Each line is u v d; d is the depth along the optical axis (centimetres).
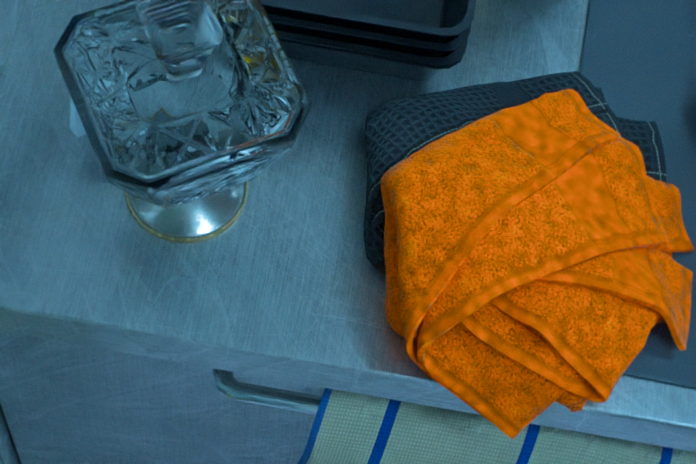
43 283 98.3
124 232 100.4
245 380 117.6
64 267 98.9
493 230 93.1
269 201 102.1
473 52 108.7
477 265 92.4
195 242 100.4
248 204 101.9
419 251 93.4
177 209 99.9
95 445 136.2
